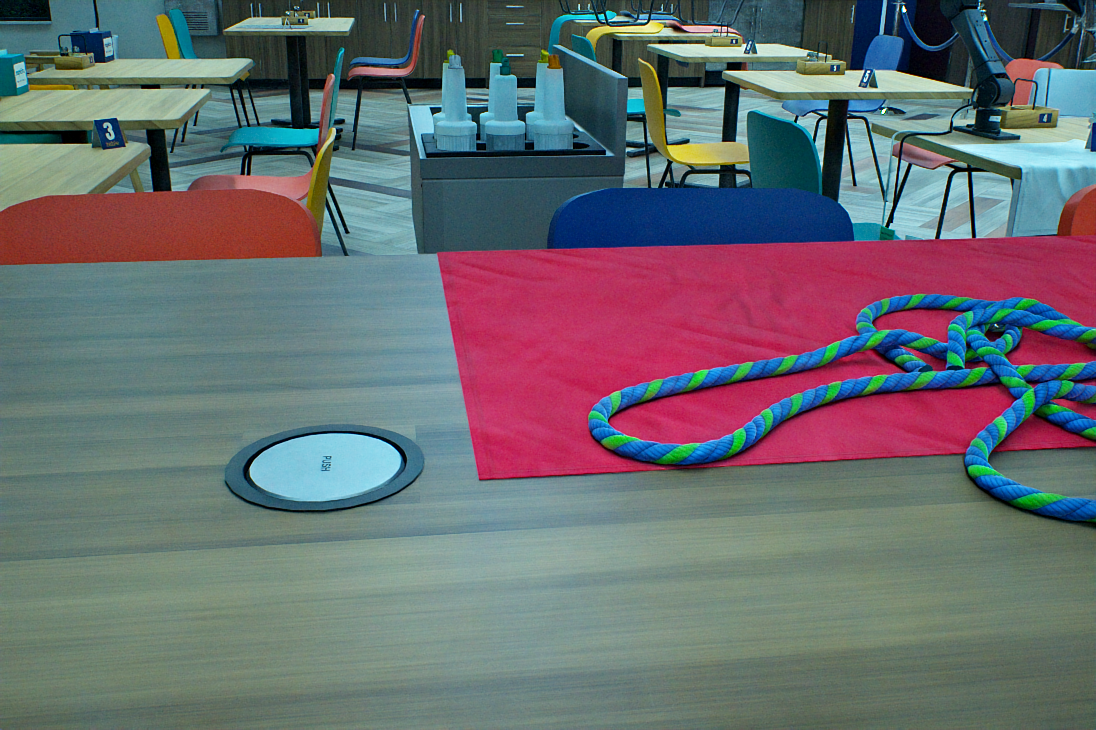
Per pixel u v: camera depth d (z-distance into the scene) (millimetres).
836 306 879
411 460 601
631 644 445
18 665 428
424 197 2343
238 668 427
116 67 4367
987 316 785
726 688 418
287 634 449
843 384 687
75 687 415
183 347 774
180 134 7558
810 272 974
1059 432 648
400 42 10072
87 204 1378
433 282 935
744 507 557
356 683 419
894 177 6324
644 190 1450
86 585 482
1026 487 555
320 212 2301
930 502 564
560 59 3028
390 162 6617
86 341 784
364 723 397
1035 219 2486
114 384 707
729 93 5581
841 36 10632
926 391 707
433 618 461
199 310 855
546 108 2381
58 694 411
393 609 467
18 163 2368
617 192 1444
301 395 692
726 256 1023
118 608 465
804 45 10612
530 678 423
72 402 678
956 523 543
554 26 8127
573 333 809
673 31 6878
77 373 724
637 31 6641
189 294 895
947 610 470
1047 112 3018
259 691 414
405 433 639
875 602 476
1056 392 656
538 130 2385
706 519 544
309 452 610
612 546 519
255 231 1420
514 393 697
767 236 1464
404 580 489
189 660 432
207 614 462
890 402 689
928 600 478
